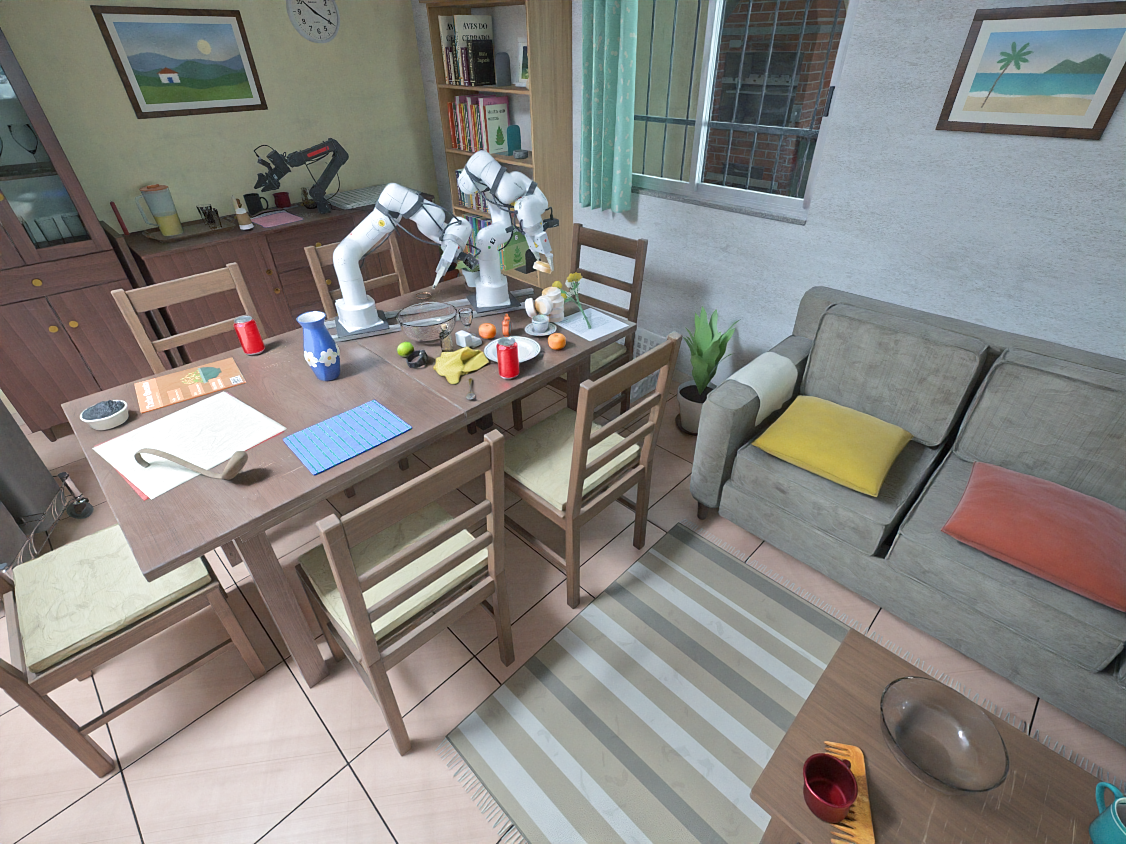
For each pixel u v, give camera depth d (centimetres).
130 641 140.4
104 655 137.4
